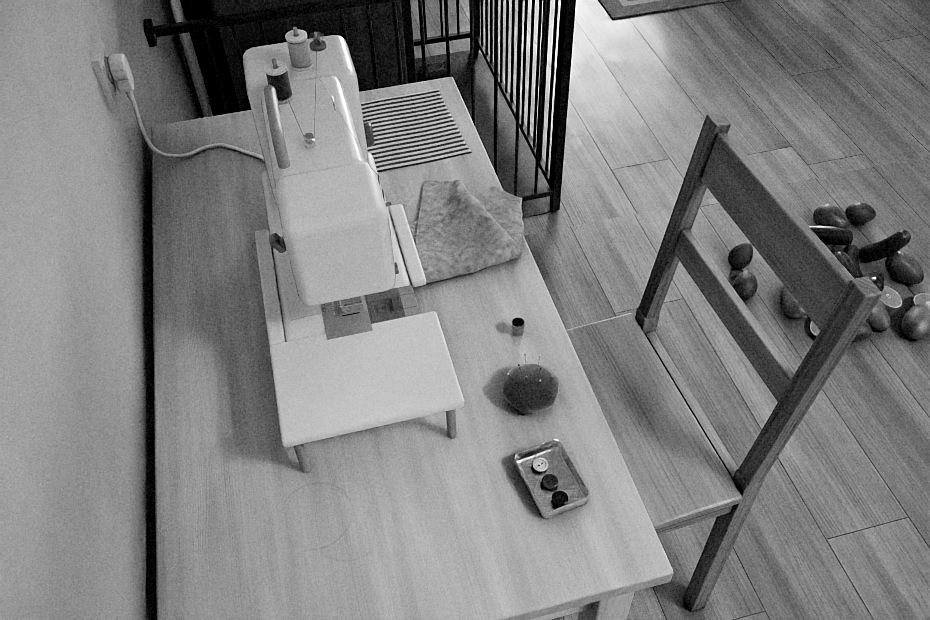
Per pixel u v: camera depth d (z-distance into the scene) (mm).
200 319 1164
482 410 1051
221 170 1383
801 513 1753
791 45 2950
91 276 966
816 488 1791
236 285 1206
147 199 1386
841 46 2938
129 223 1217
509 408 1052
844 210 2373
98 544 801
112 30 1389
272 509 966
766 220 1132
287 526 951
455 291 1188
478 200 1272
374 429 1036
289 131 973
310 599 894
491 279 1202
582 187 2468
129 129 1359
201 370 1104
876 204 2386
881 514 1747
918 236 2295
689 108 2716
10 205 756
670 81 2821
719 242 2299
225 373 1100
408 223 1285
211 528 952
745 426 1900
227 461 1010
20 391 691
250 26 1982
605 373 1435
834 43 2952
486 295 1181
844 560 1682
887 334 2068
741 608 1623
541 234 2338
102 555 806
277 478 993
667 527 1302
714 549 1435
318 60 1073
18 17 895
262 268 1110
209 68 2389
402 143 1418
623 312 2138
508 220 1255
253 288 1201
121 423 964
